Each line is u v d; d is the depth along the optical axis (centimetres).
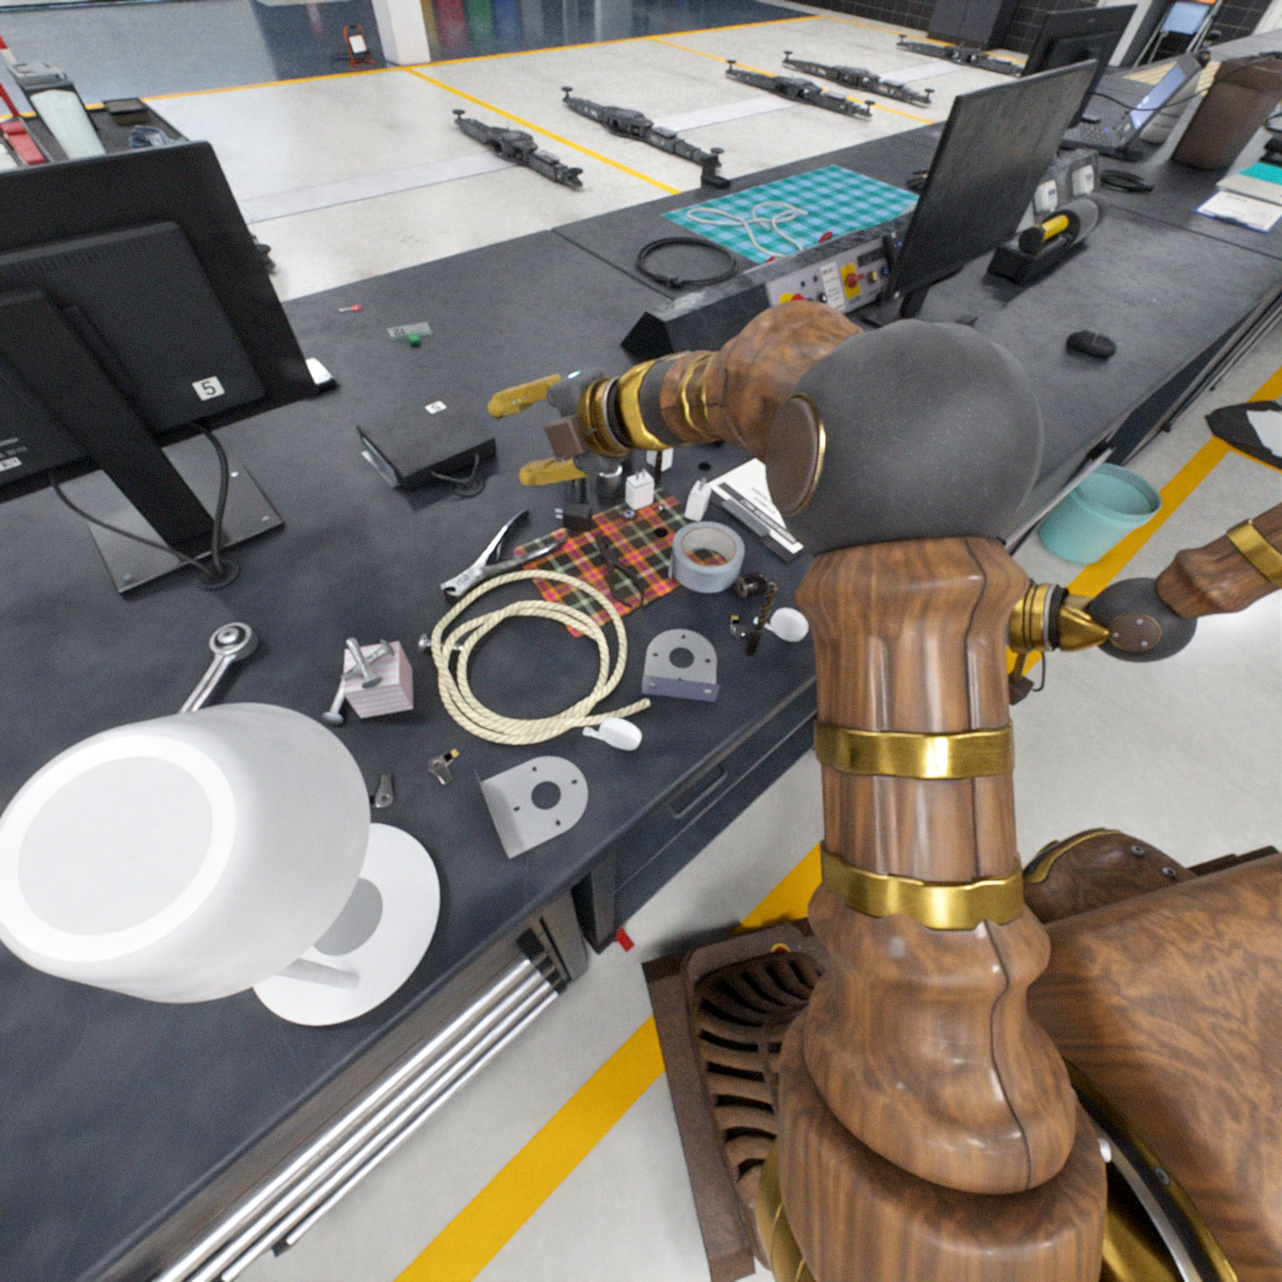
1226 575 42.7
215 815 32.4
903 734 19.3
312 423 110.6
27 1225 47.4
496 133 492.8
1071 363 135.4
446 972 59.0
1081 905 35.5
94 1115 51.5
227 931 32.7
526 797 69.8
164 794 32.4
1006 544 121.0
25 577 86.3
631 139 539.5
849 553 20.2
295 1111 52.8
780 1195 24.1
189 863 31.5
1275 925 24.1
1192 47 731.5
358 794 42.6
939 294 153.7
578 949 110.1
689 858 147.5
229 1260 67.2
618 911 139.6
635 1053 136.9
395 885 62.0
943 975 18.2
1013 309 150.3
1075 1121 20.5
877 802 19.8
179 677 77.5
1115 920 24.6
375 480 101.9
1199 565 43.8
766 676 81.4
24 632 80.7
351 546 92.6
